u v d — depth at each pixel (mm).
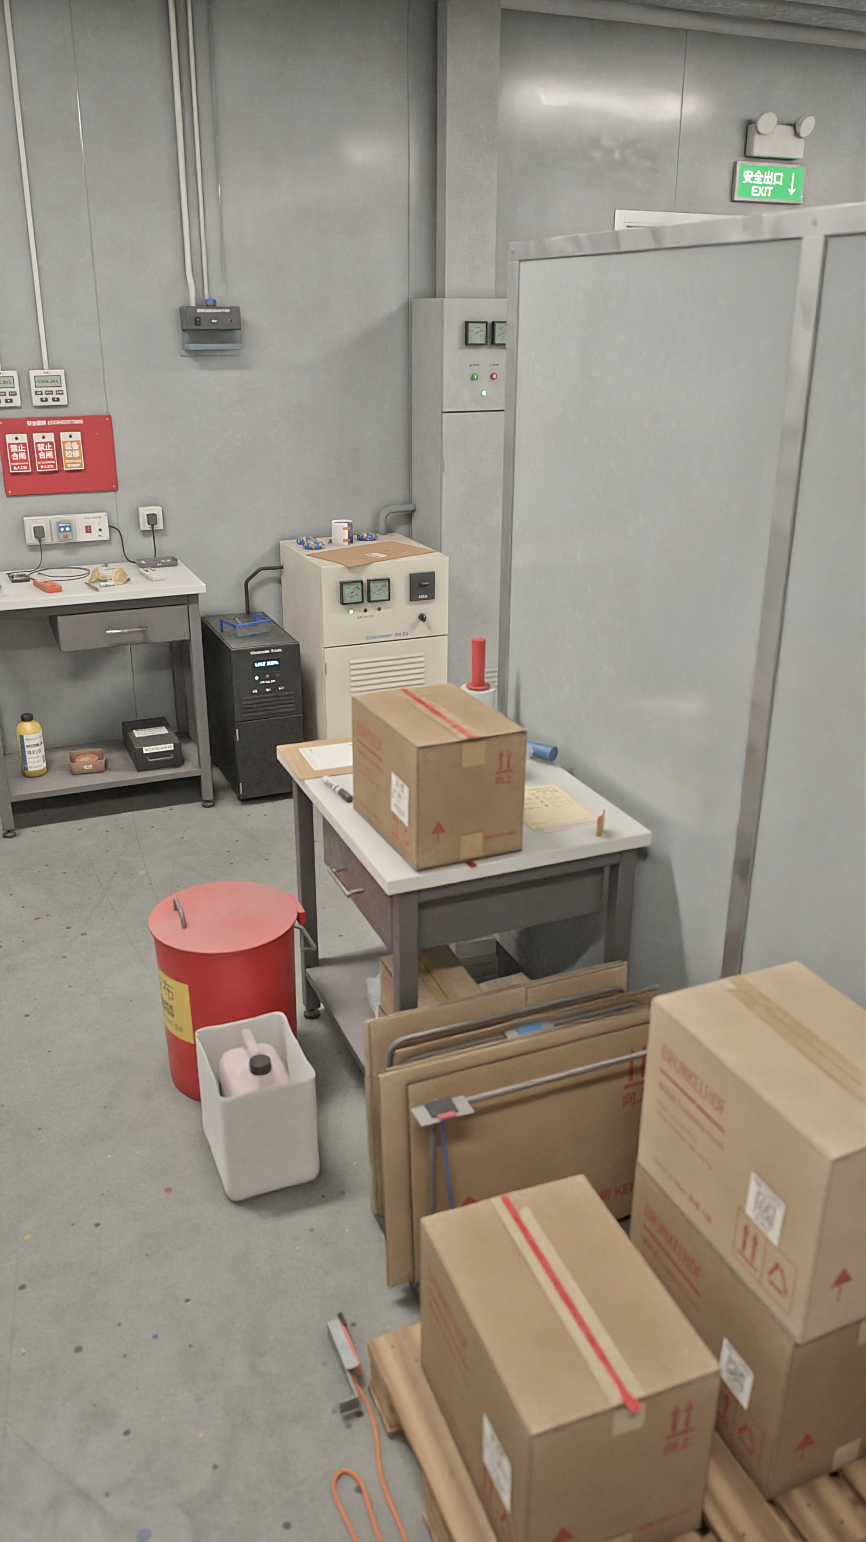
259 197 4132
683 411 2112
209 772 4308
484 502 4522
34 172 3835
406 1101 2061
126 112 3877
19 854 3975
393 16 4091
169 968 2617
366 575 4191
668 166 4683
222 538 4512
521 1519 1510
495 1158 2167
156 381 4216
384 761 2242
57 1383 2007
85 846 4037
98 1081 2803
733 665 2083
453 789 2145
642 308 2184
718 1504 1680
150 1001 3130
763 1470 1677
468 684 2888
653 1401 1498
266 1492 1822
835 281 1716
